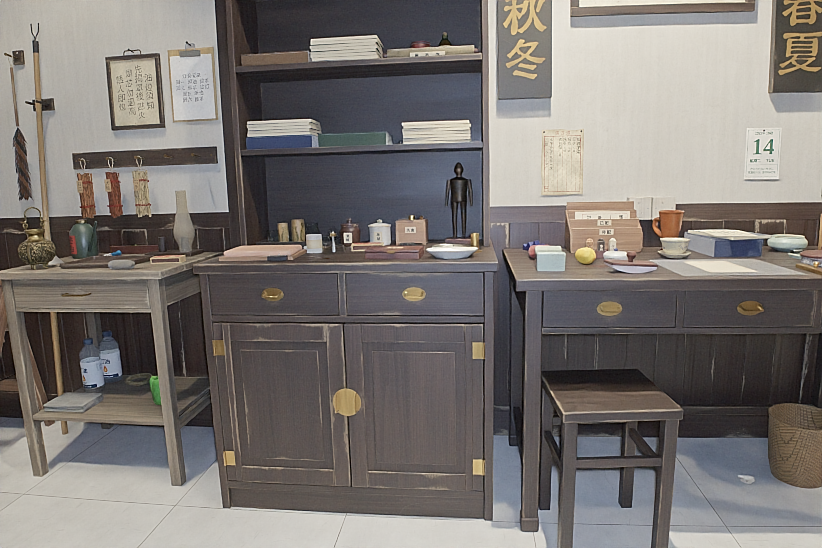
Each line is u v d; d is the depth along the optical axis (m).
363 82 2.094
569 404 1.469
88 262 2.046
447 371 1.652
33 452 2.004
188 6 2.147
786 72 1.923
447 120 2.085
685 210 2.076
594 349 2.203
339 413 1.710
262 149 1.938
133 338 2.417
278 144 1.970
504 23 2.001
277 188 2.198
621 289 1.482
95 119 2.265
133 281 1.845
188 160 2.234
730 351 2.146
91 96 2.251
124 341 2.422
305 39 2.090
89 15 2.195
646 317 1.520
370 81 2.091
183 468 1.975
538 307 1.544
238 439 1.764
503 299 2.208
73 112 2.271
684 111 2.018
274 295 1.673
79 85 2.248
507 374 2.259
